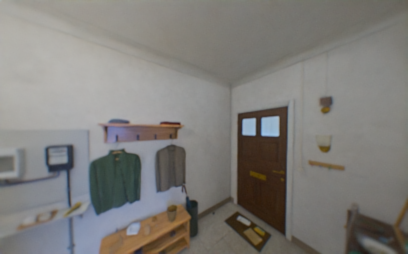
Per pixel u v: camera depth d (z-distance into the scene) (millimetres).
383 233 911
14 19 913
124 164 1322
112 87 1294
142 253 1280
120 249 1129
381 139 1062
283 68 1704
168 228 1367
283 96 1711
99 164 1186
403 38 969
